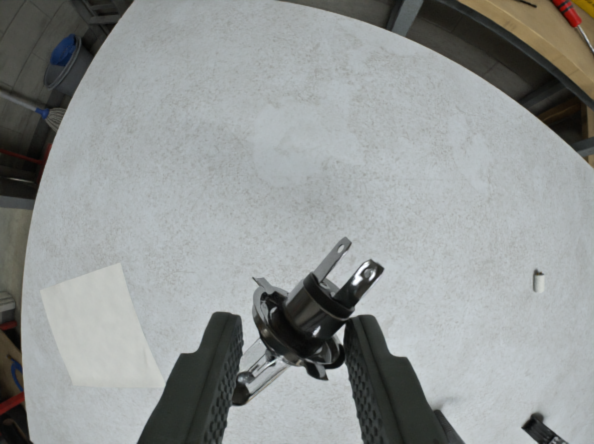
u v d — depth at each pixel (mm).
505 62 682
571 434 281
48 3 729
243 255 332
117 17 931
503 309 313
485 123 327
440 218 324
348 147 333
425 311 320
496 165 323
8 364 957
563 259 310
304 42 342
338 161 332
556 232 313
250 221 333
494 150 324
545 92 625
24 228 1171
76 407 332
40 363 339
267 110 339
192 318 331
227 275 332
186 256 335
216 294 331
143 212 340
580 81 265
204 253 334
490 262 318
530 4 250
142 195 341
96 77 356
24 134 997
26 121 977
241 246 332
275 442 318
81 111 354
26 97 907
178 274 334
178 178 339
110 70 355
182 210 337
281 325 82
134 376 330
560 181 316
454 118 329
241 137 338
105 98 352
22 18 644
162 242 337
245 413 322
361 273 78
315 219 330
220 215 335
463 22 629
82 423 330
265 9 348
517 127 324
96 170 346
